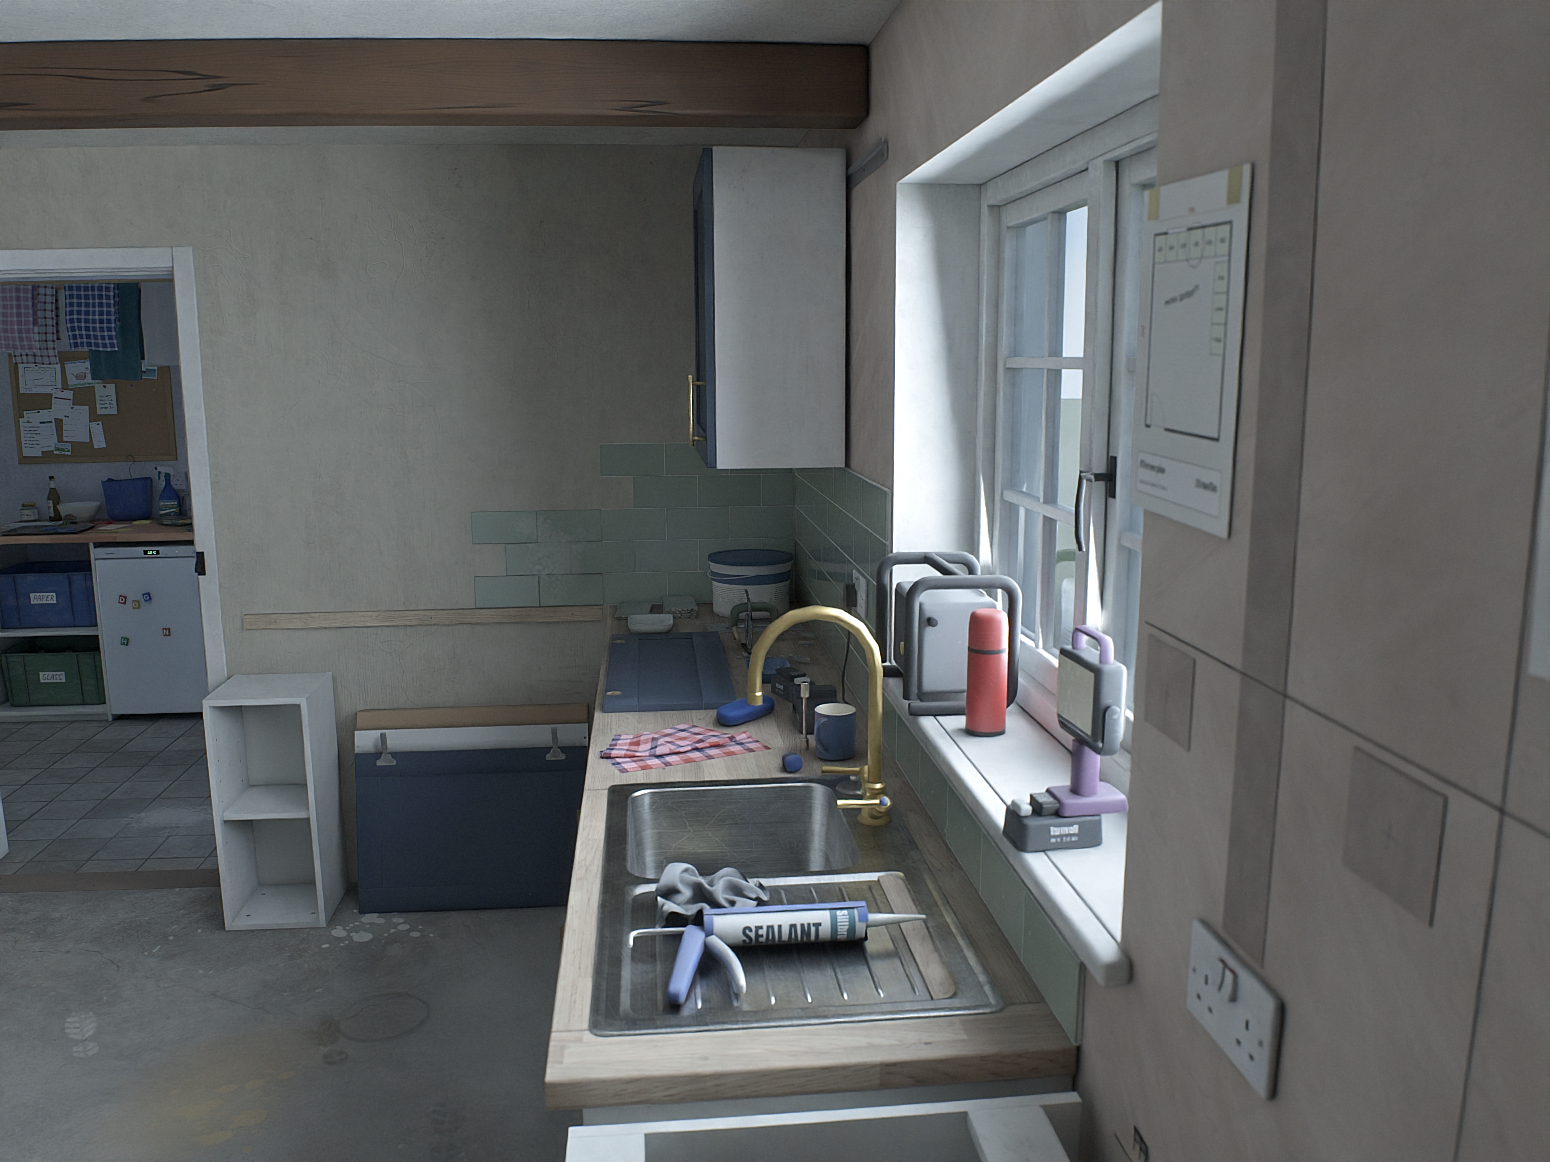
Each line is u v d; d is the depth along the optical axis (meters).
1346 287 0.812
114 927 3.610
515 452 3.764
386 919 3.686
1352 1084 0.821
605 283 3.702
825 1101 1.356
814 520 3.422
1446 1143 0.718
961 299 2.310
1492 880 0.675
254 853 3.843
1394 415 0.763
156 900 3.800
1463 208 0.688
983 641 1.912
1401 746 0.764
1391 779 0.772
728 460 2.817
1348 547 0.820
